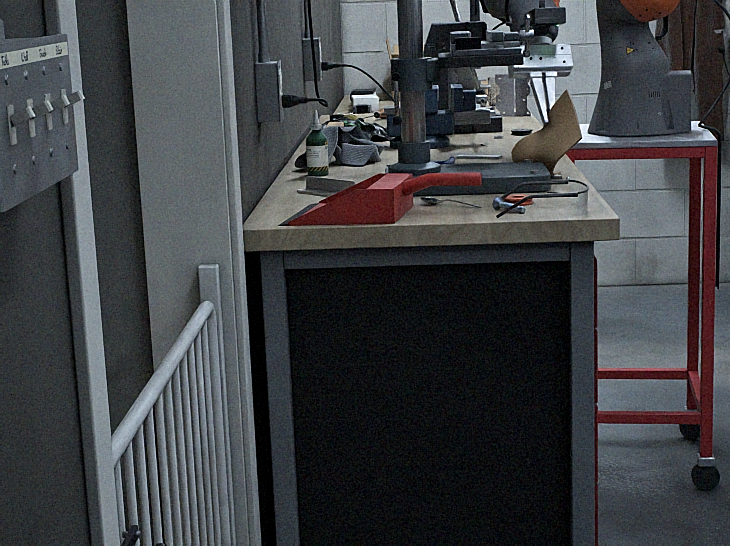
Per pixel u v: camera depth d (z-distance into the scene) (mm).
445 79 3582
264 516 2572
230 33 2206
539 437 2431
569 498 2453
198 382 2099
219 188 2199
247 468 2314
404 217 2353
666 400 4180
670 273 5699
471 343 2399
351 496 2470
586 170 5621
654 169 5608
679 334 4929
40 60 983
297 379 2426
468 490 2458
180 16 2142
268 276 2341
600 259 5699
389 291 2385
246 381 2282
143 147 2190
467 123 3314
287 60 3277
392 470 2456
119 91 2191
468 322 2391
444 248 2323
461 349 2402
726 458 3667
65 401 1196
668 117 3400
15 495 1045
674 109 3397
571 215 2308
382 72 5568
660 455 3709
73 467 1216
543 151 2718
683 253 5679
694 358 3768
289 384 2384
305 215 2311
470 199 2516
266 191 2762
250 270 2475
